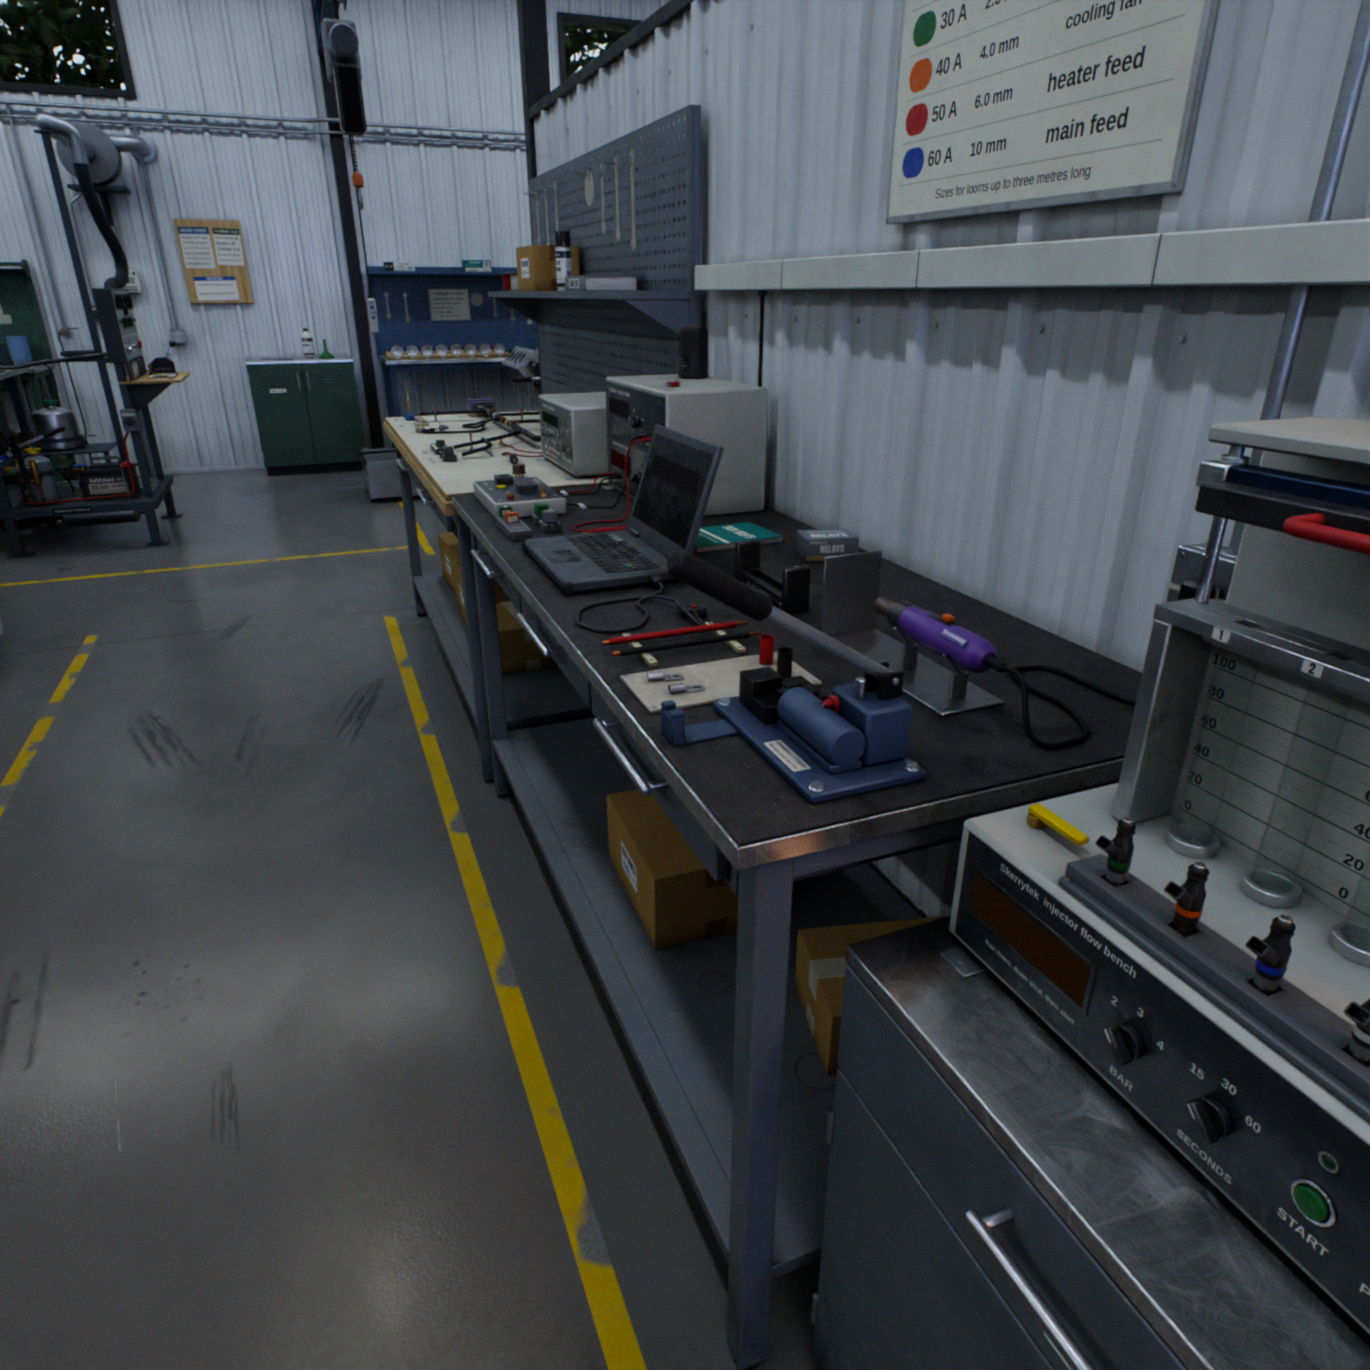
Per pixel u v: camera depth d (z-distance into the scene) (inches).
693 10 89.75
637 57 106.44
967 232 59.79
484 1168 62.20
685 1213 59.13
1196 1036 26.90
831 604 55.09
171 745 120.41
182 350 289.92
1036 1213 28.66
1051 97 50.41
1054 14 49.41
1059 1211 27.60
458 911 88.02
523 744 103.26
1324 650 28.32
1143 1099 29.24
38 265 268.43
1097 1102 30.57
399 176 294.50
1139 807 35.29
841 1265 43.26
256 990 78.13
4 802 107.05
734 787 39.00
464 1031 73.72
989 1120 30.27
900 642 55.12
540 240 149.67
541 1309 53.59
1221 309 44.12
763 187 83.76
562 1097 67.66
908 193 62.88
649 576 65.43
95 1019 75.08
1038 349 55.70
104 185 258.20
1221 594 43.23
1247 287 43.05
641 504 74.97
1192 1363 23.54
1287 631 29.91
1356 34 35.63
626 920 74.26
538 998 77.14
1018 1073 31.70
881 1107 37.17
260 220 284.38
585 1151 63.41
